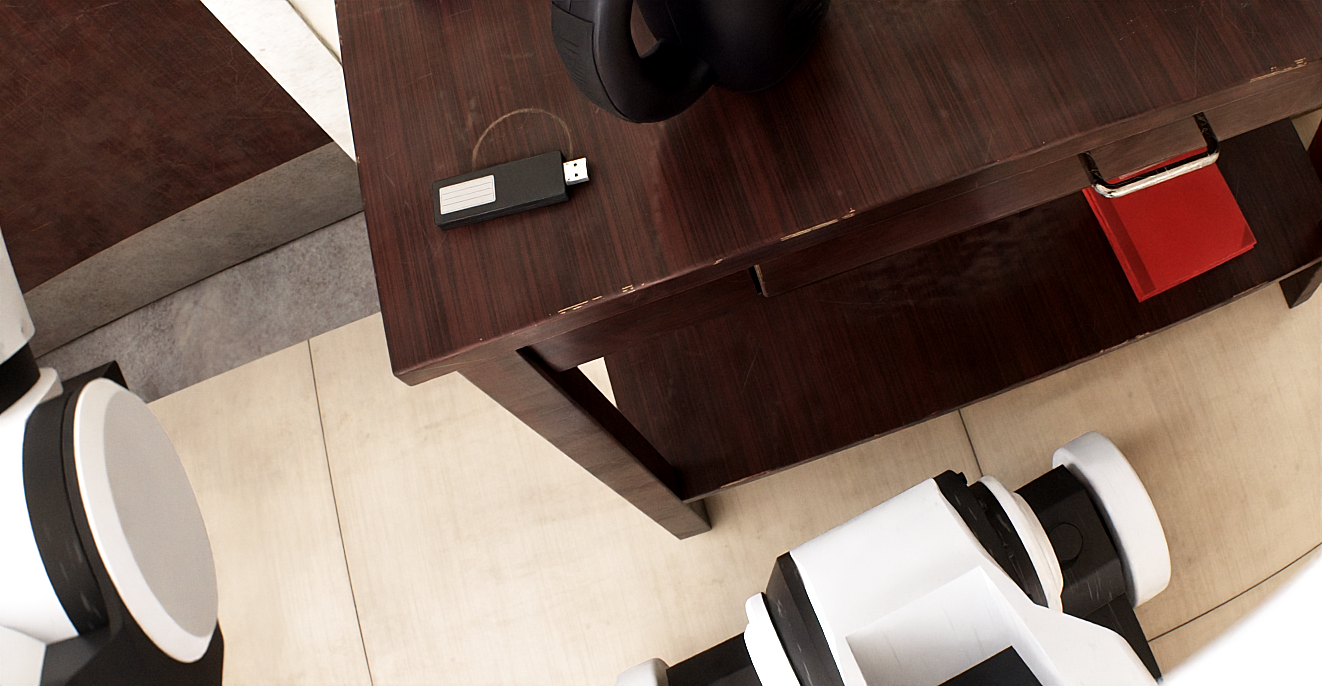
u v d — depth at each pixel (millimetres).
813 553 655
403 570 1343
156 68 1112
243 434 1462
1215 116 602
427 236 594
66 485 223
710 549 1265
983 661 567
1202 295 1034
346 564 1364
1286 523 1096
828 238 561
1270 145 1062
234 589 1390
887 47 567
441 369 580
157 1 1017
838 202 545
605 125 591
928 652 566
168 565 249
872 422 1080
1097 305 1061
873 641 565
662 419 1132
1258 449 1136
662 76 518
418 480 1378
